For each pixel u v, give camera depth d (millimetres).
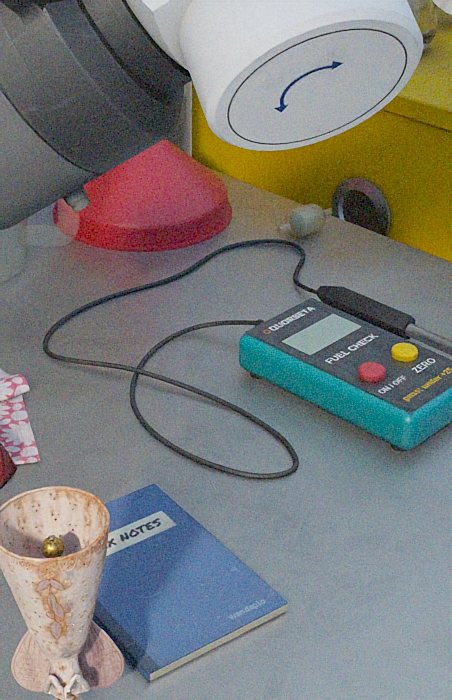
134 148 383
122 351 885
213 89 332
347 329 851
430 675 618
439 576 682
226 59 326
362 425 791
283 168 1203
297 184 1198
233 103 339
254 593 657
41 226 1064
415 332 892
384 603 663
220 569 673
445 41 1207
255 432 800
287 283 982
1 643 630
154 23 343
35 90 354
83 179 391
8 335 901
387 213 1127
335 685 611
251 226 1073
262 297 960
